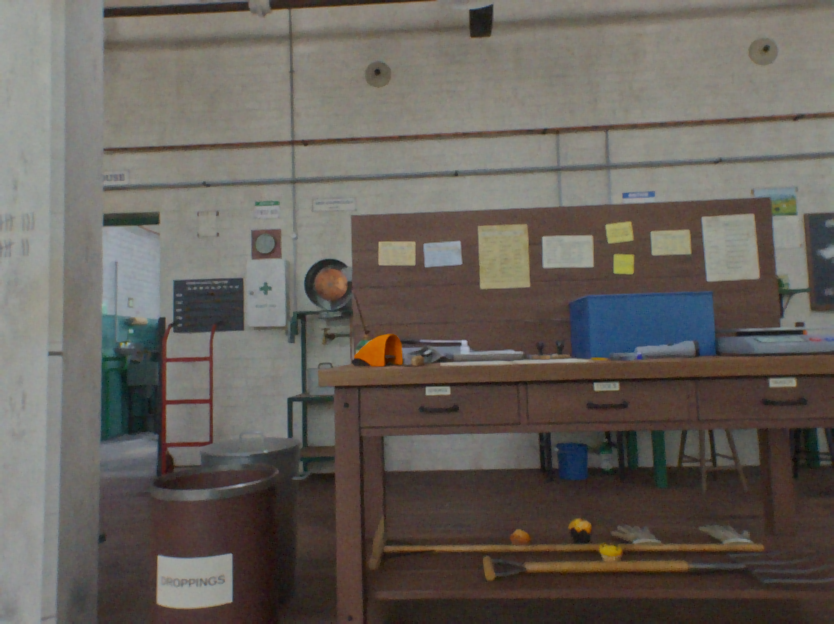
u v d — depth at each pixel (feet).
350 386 5.616
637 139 14.653
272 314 14.370
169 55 15.433
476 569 6.207
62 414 5.542
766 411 5.426
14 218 5.595
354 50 15.191
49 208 5.585
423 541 7.145
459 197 14.776
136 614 6.900
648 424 5.483
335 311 13.718
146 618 6.784
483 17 12.789
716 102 14.619
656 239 7.579
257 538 5.599
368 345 6.162
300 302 14.789
